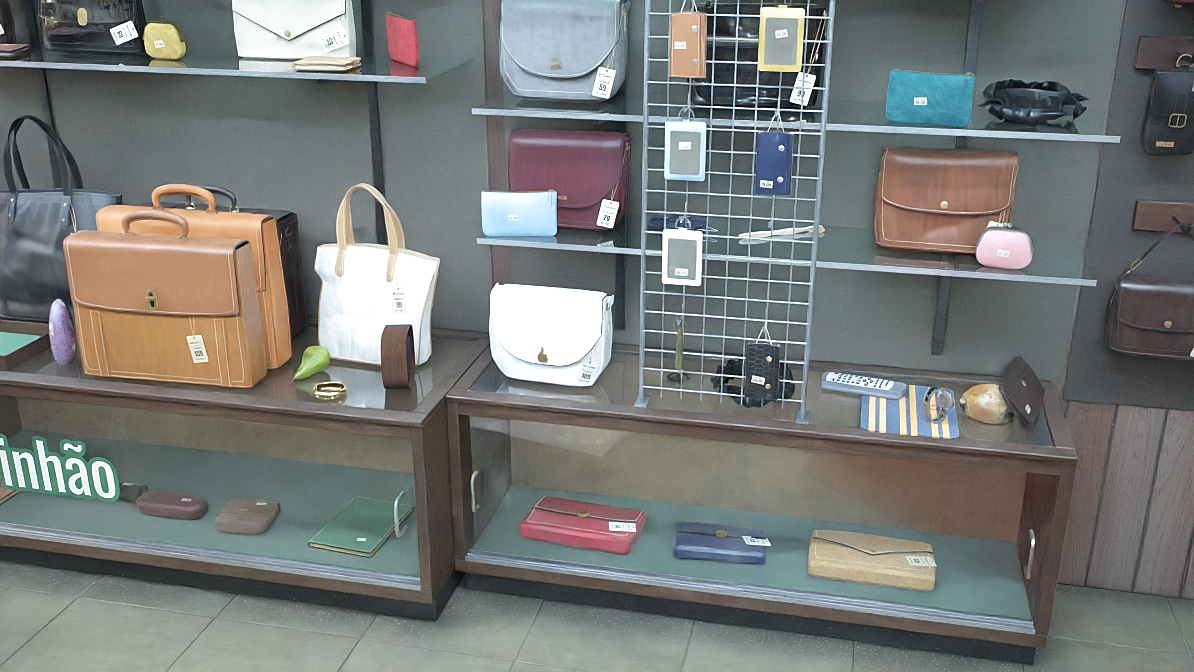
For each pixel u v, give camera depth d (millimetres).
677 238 2149
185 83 2652
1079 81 2227
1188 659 2357
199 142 2698
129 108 2707
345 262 2491
